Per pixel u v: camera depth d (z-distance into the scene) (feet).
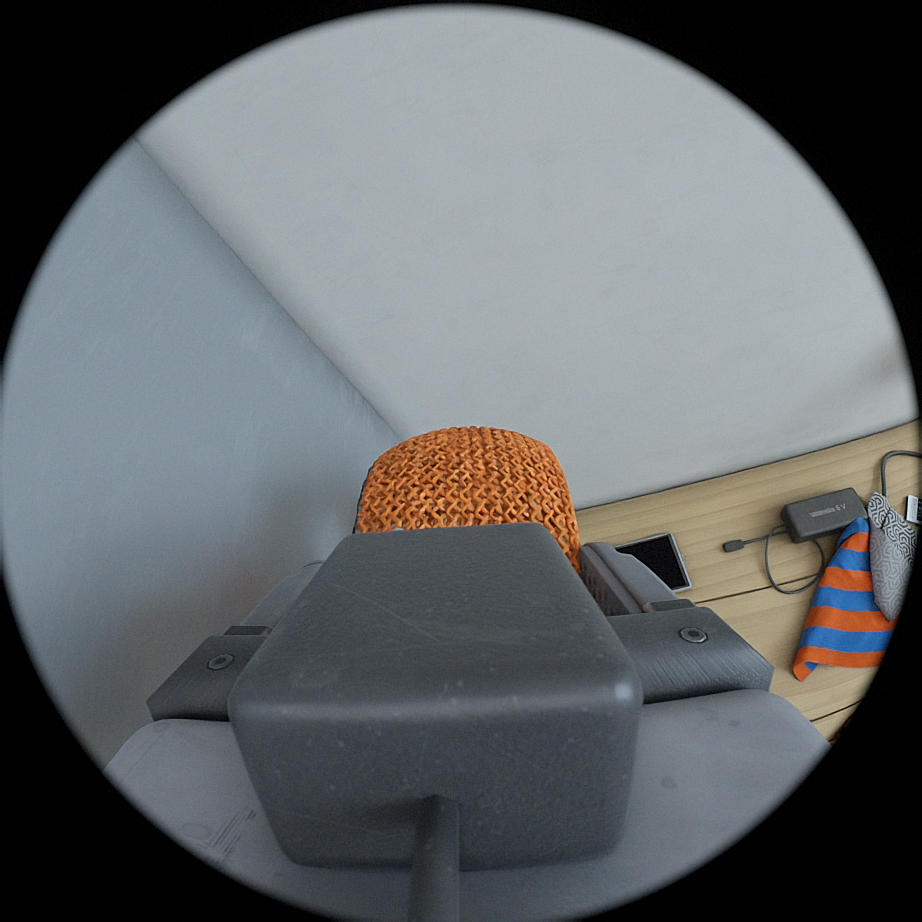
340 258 0.792
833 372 1.152
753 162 0.643
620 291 0.898
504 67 0.533
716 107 0.564
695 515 1.621
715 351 1.068
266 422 0.729
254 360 0.737
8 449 0.328
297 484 0.768
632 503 1.750
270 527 0.673
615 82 0.548
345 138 0.608
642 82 0.544
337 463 0.916
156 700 0.177
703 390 1.205
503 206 0.727
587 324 0.975
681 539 1.599
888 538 1.185
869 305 0.916
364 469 1.025
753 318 0.971
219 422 0.624
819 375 1.164
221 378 0.649
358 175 0.661
